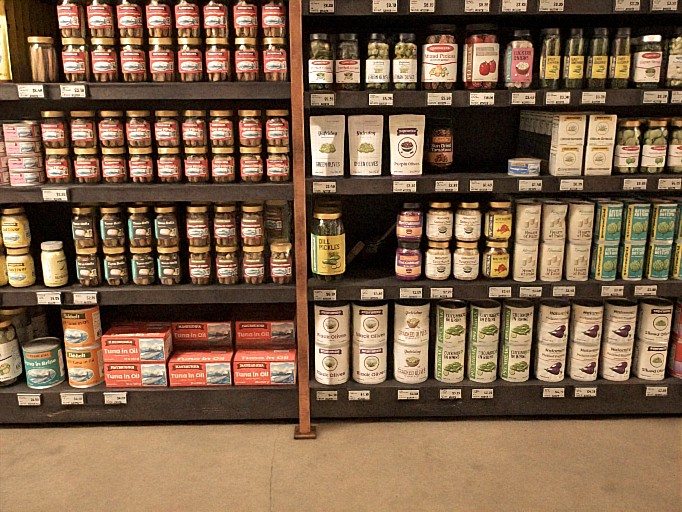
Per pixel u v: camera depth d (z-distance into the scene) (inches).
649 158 66.35
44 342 72.79
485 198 82.82
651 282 68.72
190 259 68.22
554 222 67.75
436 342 72.15
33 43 64.02
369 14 61.32
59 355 72.26
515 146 81.21
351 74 63.47
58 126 64.42
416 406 71.87
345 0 61.11
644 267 70.42
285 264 68.31
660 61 64.14
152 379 71.22
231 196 65.62
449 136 68.35
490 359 71.52
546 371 72.15
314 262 69.01
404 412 72.03
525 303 71.86
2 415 71.16
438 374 72.58
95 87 62.68
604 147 65.74
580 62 63.65
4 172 66.40
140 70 63.24
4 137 66.35
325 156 65.60
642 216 67.67
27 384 72.17
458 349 71.22
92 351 71.11
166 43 62.72
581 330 71.13
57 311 85.54
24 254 68.90
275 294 68.36
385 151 81.05
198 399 71.26
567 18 67.76
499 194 76.41
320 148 65.60
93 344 71.05
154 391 70.74
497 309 70.33
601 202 69.29
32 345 71.99
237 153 80.76
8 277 69.56
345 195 82.36
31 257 68.91
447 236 68.21
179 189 65.34
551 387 71.24
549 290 68.84
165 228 66.97
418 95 63.45
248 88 62.97
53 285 68.33
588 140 65.59
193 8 61.85
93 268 68.18
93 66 63.20
